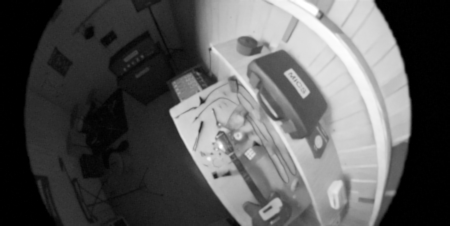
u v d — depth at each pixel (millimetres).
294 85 280
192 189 1405
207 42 977
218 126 752
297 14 90
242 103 808
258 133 744
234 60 410
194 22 916
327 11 98
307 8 72
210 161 696
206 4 555
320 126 306
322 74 258
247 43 378
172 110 800
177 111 797
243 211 580
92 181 1079
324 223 179
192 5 703
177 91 1159
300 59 316
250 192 623
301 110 258
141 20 1138
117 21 830
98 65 1158
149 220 1172
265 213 528
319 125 307
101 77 1398
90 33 510
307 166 287
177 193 1379
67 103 860
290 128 276
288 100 266
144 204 1275
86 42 619
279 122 336
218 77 1305
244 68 397
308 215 646
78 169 833
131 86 1169
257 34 425
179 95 1144
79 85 997
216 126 762
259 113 745
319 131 301
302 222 763
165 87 1640
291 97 269
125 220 1080
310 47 245
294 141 316
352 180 182
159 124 1694
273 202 551
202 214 1276
